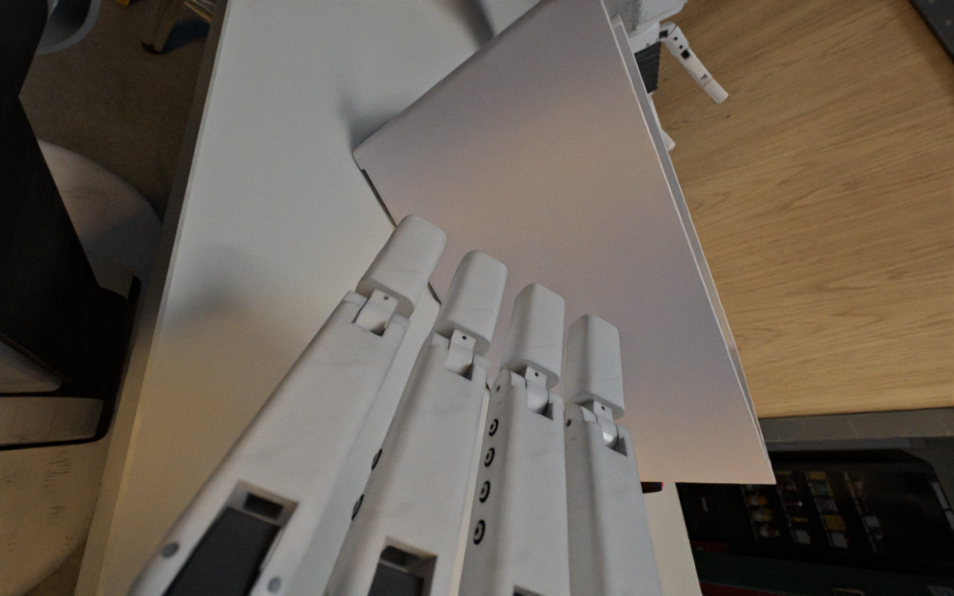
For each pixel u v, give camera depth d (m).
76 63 0.782
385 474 0.054
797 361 0.683
